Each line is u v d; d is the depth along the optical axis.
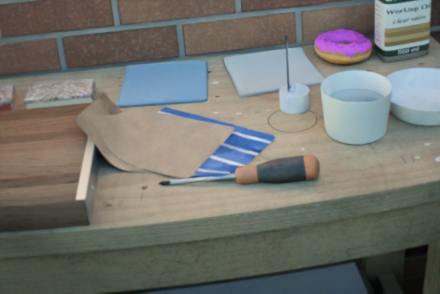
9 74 1.086
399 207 0.710
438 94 0.908
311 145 0.807
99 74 1.075
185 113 0.913
